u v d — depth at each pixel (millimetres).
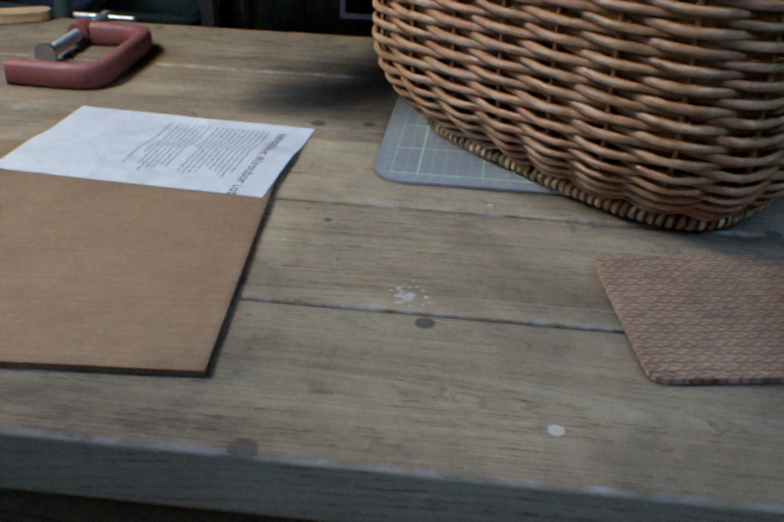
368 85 941
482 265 638
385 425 491
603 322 582
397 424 492
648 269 632
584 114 645
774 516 449
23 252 625
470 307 592
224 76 951
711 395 521
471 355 547
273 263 632
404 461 468
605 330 578
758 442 488
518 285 617
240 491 479
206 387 514
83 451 479
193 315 567
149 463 477
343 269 628
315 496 475
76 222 664
